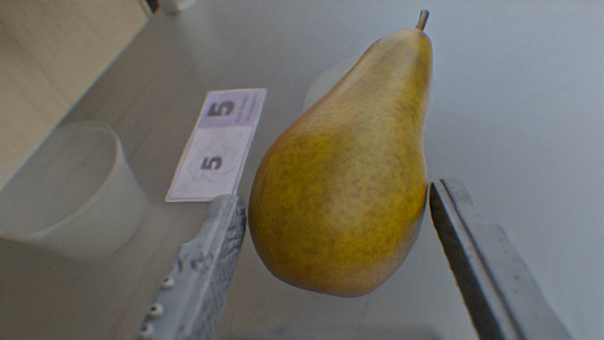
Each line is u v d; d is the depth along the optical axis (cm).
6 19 57.6
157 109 49.5
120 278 36.9
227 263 15.1
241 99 46.9
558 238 30.3
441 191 16.4
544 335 10.0
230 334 31.7
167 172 43.1
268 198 16.5
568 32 41.7
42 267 39.6
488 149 36.0
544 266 29.4
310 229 15.6
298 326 30.9
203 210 39.2
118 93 53.2
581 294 27.8
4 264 40.9
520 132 36.2
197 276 13.3
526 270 12.1
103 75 56.4
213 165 42.0
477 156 35.8
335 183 15.6
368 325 29.8
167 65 54.3
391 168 16.1
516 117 37.2
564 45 40.9
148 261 37.2
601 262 28.7
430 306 29.6
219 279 14.0
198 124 46.3
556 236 30.4
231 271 15.7
